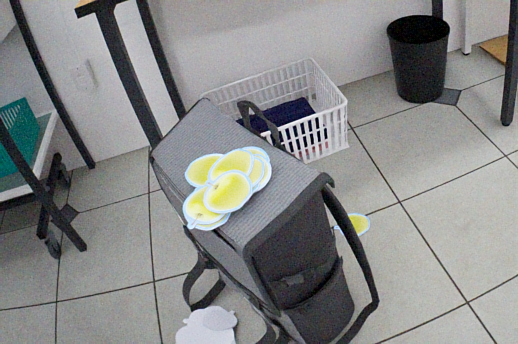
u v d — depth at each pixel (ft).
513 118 5.038
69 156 4.736
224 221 2.092
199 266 3.131
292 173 2.277
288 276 2.183
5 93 3.933
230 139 2.627
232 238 2.033
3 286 3.079
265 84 5.294
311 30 5.395
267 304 2.231
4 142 2.774
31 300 3.016
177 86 5.000
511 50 4.364
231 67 5.190
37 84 4.119
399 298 3.250
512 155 4.520
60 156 4.479
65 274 3.389
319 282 2.549
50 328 2.782
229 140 2.622
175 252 3.749
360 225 3.948
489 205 3.987
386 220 3.986
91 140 4.792
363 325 3.058
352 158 4.758
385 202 4.178
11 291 3.050
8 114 3.692
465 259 3.504
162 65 4.551
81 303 3.113
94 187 4.549
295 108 5.262
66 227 3.450
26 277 3.260
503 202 3.992
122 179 4.668
